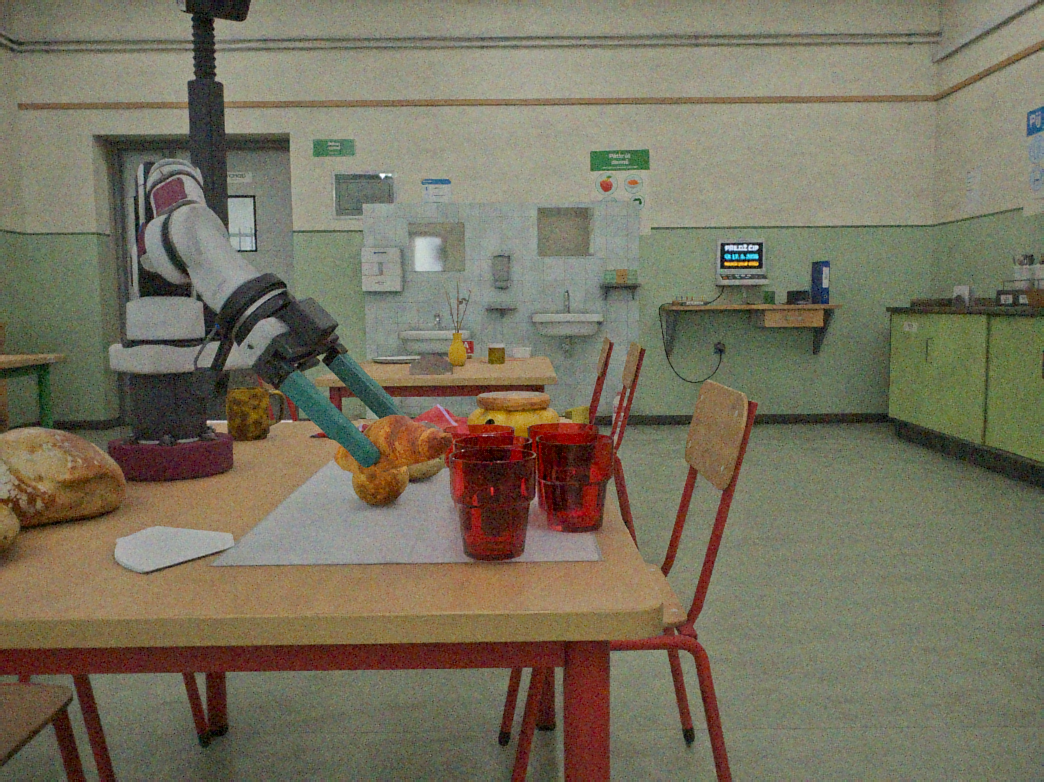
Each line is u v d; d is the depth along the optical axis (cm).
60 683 214.9
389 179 646.5
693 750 179.9
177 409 128.8
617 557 85.7
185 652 75.9
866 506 392.7
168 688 211.5
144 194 99.7
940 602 266.8
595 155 645.6
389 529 96.7
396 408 81.4
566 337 632.9
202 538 92.6
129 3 635.4
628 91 641.5
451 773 171.9
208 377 79.8
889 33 633.3
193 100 136.4
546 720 188.3
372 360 399.4
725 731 187.8
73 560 86.3
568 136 644.4
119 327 686.0
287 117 642.9
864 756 176.9
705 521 368.4
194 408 130.7
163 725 192.8
